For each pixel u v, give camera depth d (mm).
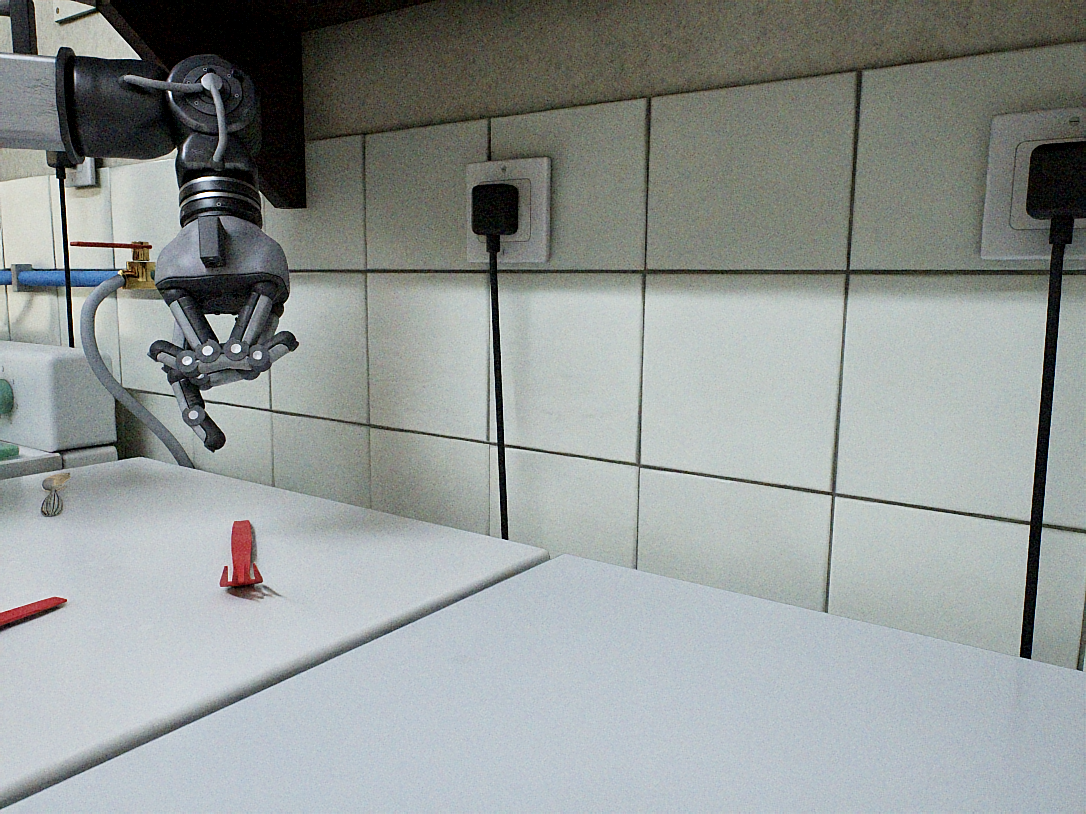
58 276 1133
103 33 1050
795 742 396
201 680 450
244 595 573
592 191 670
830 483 589
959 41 518
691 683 453
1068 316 497
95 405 1011
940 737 402
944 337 536
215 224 597
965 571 544
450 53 743
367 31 797
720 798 352
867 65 549
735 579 637
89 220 1107
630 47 644
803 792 357
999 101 504
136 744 401
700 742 395
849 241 567
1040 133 481
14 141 618
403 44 773
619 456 684
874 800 352
